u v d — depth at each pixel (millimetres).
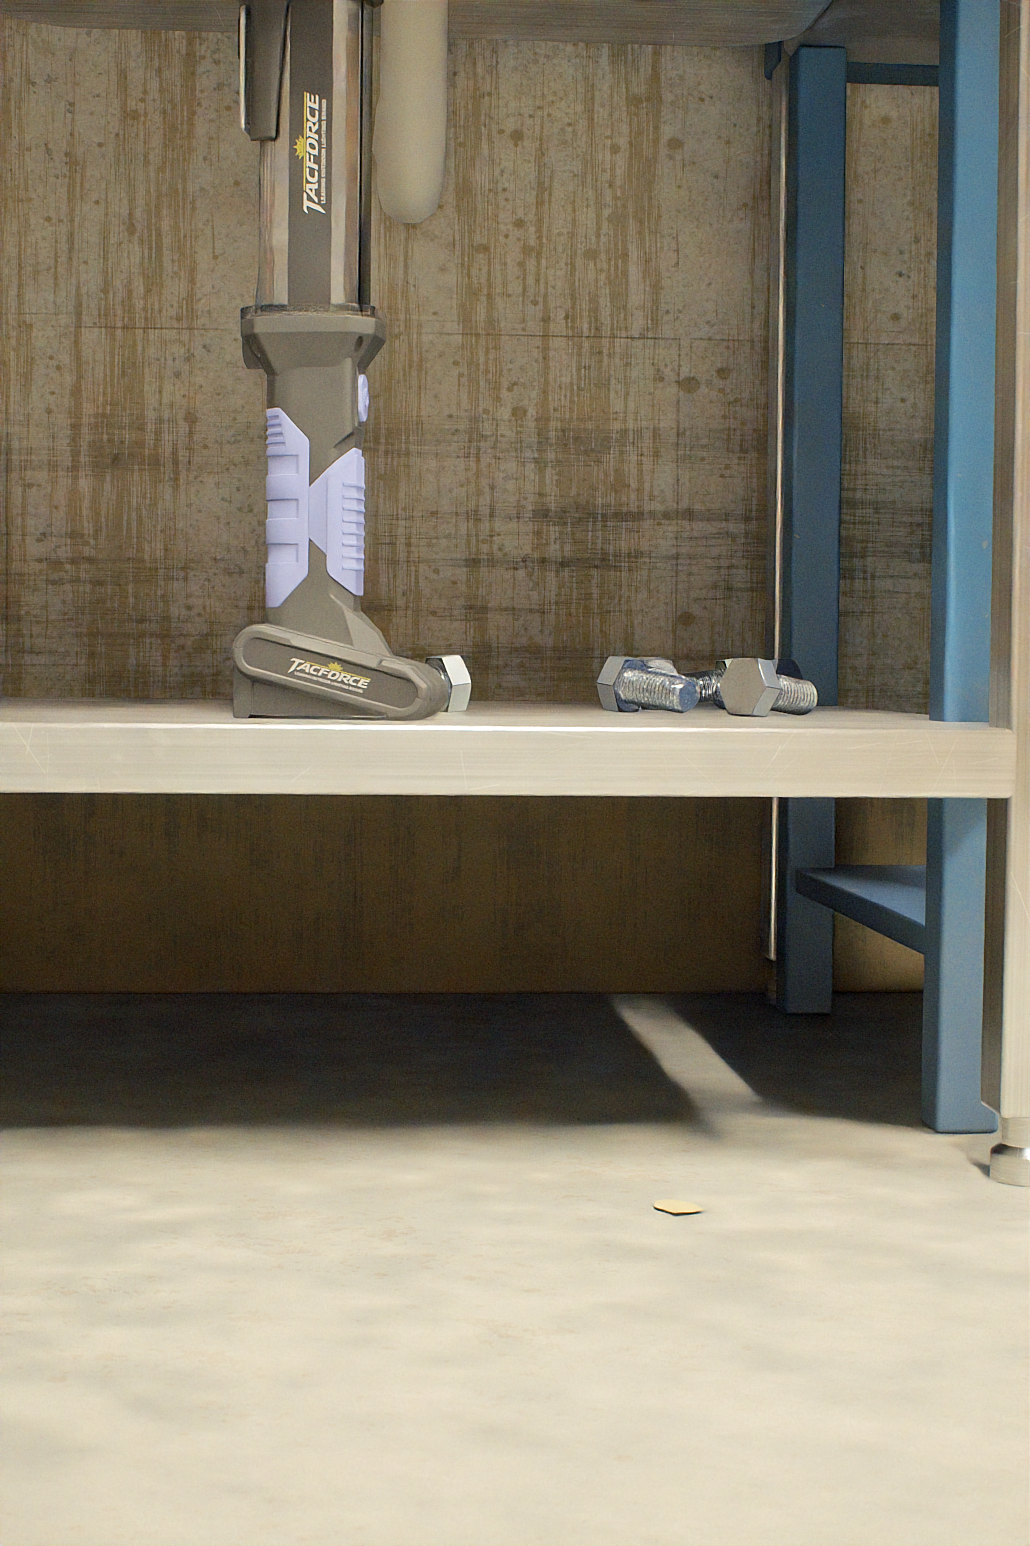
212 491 1578
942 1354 778
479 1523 621
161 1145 1100
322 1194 1003
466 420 1589
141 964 1591
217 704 1361
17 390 1564
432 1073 1300
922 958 1634
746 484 1606
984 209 1120
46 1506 629
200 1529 614
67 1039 1400
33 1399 720
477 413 1589
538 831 1608
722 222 1596
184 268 1568
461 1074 1298
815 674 1510
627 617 1605
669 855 1616
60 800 1580
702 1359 771
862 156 1601
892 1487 651
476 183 1581
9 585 1570
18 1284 852
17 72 1552
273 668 1049
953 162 1119
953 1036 1140
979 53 1116
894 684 1622
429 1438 689
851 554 1615
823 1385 743
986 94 1117
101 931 1587
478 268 1584
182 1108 1191
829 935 1520
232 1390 732
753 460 1606
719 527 1606
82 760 985
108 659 1578
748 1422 706
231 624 1583
